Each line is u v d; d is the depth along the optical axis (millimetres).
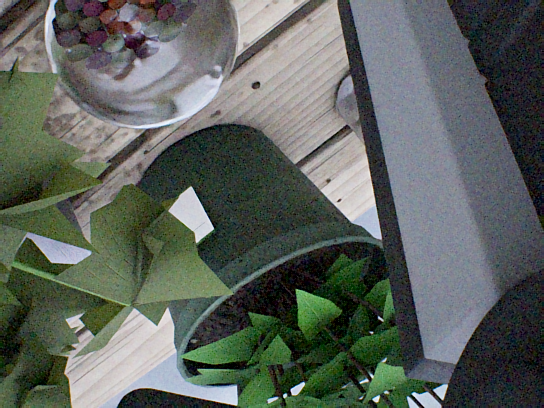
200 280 129
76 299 140
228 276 306
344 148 446
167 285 128
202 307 309
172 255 128
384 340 294
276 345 288
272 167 353
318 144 430
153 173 366
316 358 308
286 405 278
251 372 336
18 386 129
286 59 362
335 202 488
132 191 130
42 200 89
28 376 132
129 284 126
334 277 315
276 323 315
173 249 130
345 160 456
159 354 532
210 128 370
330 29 361
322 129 420
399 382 269
